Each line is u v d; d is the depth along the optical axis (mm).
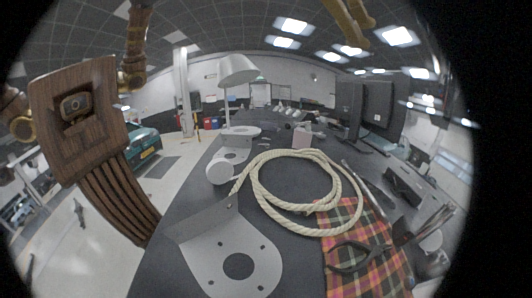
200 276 73
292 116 987
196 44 2313
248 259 93
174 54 2371
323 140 412
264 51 3059
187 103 3591
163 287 51
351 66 1578
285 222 121
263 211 153
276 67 3423
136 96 4440
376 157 231
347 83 290
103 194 189
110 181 216
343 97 371
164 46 1813
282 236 112
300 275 61
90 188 143
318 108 4016
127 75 181
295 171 230
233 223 138
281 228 123
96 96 103
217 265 87
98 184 174
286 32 1464
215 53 3321
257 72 345
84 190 123
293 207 135
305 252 84
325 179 191
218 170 196
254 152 328
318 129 612
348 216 99
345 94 344
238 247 107
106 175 211
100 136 156
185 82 3167
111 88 139
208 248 106
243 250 103
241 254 99
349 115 368
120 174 252
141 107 4860
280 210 150
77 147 88
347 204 118
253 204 167
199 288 60
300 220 127
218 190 200
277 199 157
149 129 2527
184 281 65
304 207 126
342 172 194
